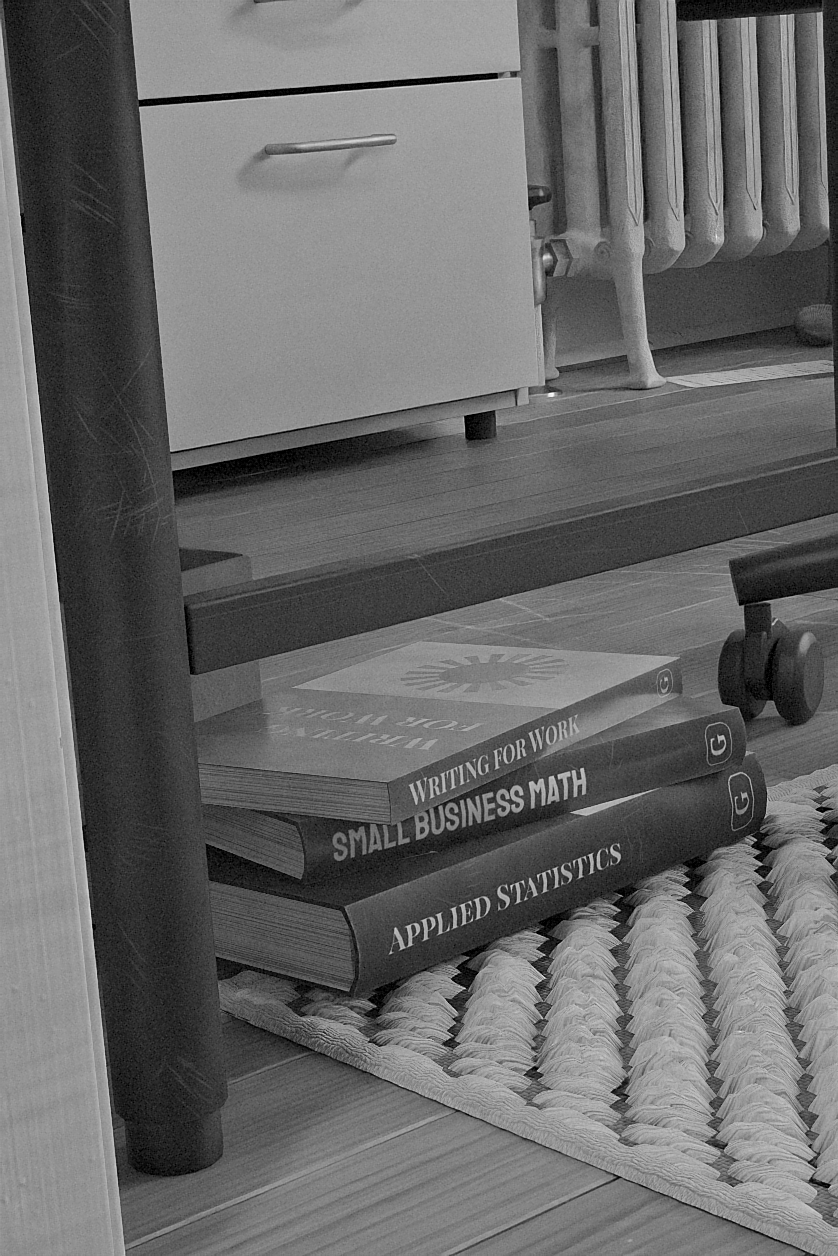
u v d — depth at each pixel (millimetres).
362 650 1631
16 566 703
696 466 2244
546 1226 814
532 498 2141
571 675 1164
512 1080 923
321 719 1121
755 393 2676
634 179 2727
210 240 2197
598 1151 856
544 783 1088
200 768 1063
